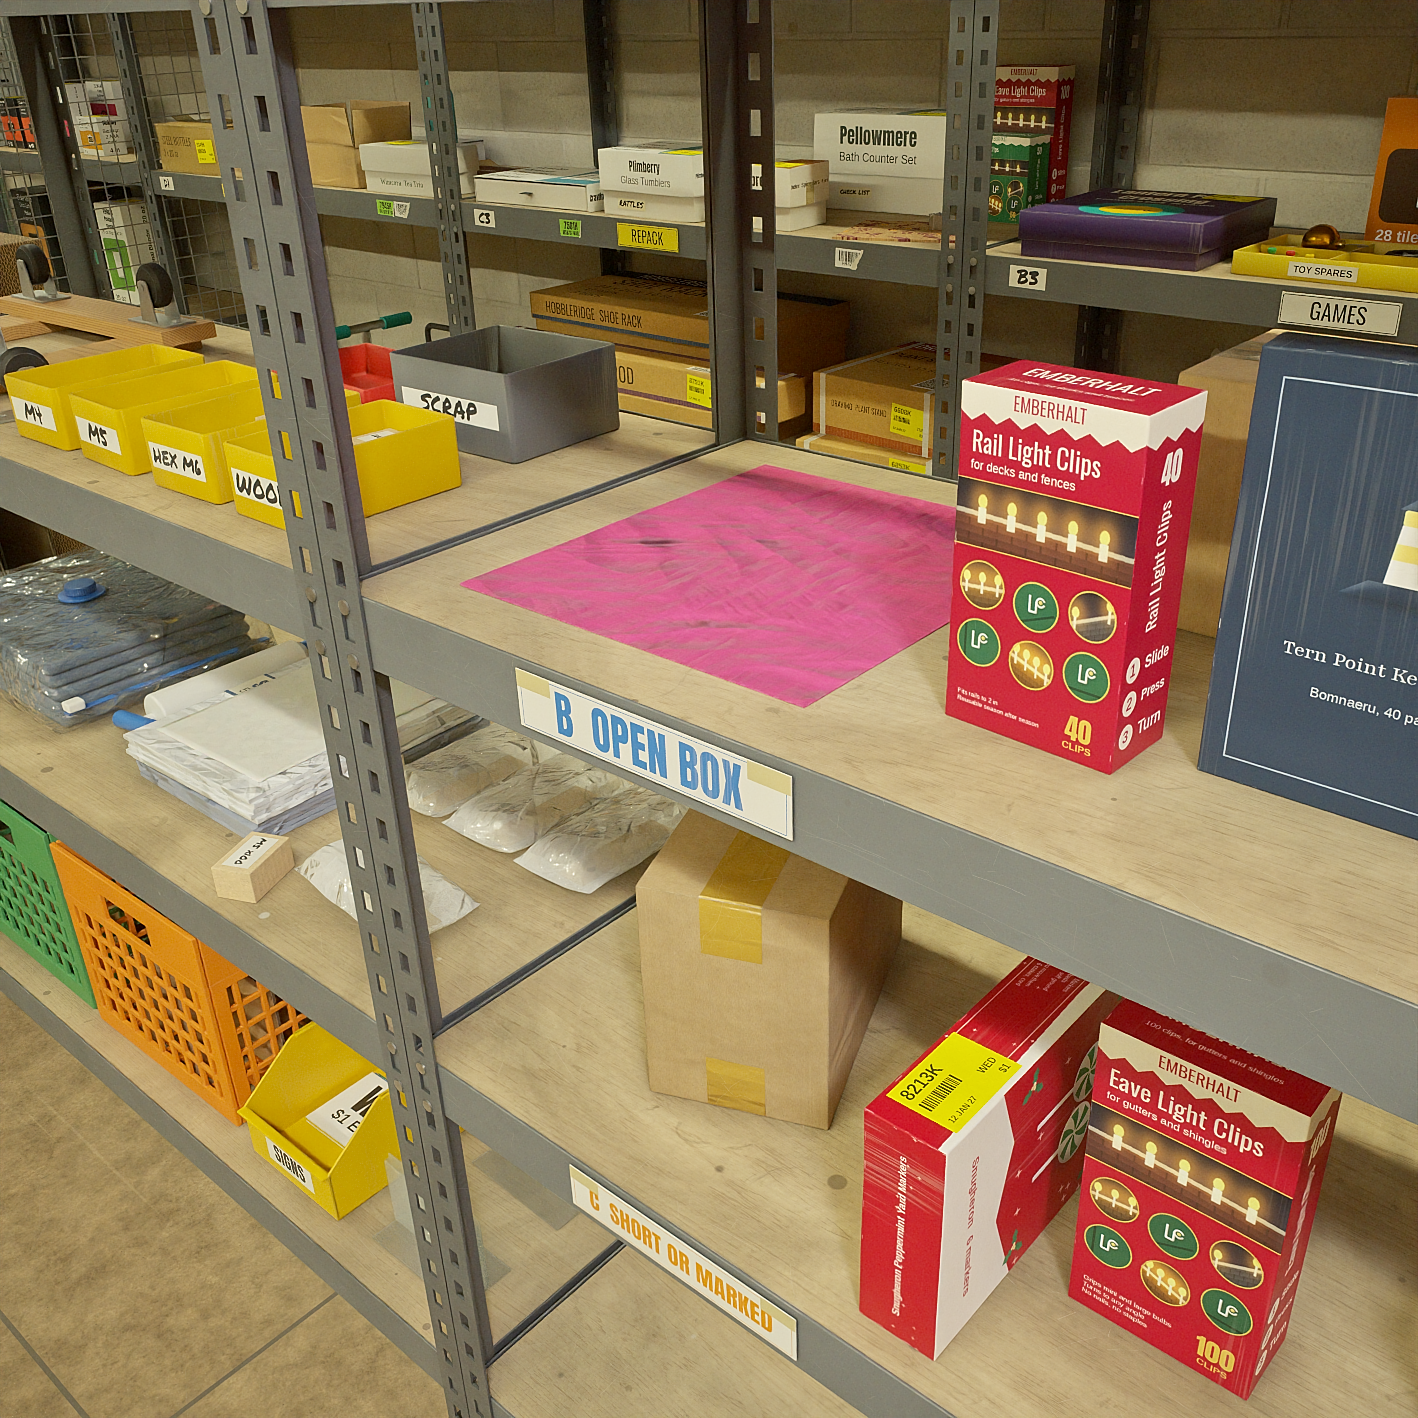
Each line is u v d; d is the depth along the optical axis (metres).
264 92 0.826
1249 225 2.017
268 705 1.630
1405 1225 0.985
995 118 2.381
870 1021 1.197
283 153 0.835
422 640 0.937
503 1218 1.559
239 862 1.385
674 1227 1.003
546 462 1.239
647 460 1.235
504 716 0.906
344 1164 1.545
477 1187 1.601
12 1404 1.484
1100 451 0.662
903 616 0.912
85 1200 1.735
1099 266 1.973
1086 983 0.952
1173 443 0.661
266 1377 1.503
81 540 1.250
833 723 0.785
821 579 0.972
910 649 0.869
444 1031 1.205
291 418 0.938
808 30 2.684
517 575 0.998
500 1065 1.163
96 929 1.769
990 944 1.287
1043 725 0.743
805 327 2.691
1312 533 0.641
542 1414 1.342
